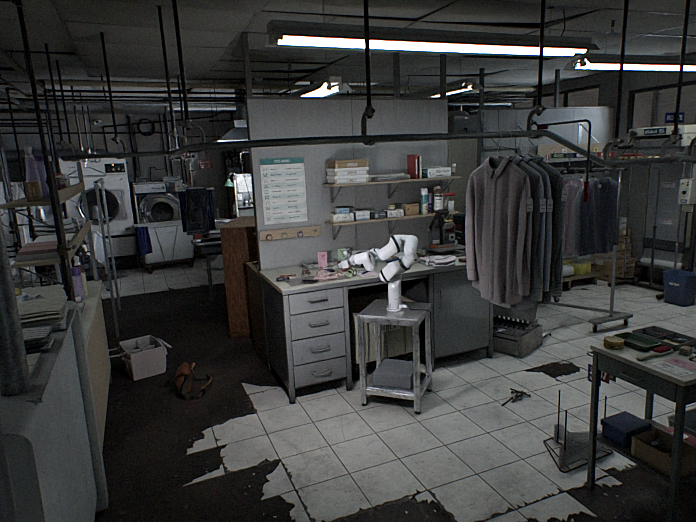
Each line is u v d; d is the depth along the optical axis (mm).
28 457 1361
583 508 2664
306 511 2725
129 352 4634
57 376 2038
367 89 2279
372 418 3633
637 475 2918
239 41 4320
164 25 3635
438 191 4718
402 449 3240
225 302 6762
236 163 10655
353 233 4646
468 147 7068
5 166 8045
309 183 4403
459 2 3475
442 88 4764
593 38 4770
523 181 2454
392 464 3090
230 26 3762
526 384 4059
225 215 11126
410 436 3384
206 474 3076
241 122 6551
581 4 3606
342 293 3907
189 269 8935
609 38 4833
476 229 2831
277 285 3835
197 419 3736
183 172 10641
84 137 9848
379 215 4536
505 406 3727
